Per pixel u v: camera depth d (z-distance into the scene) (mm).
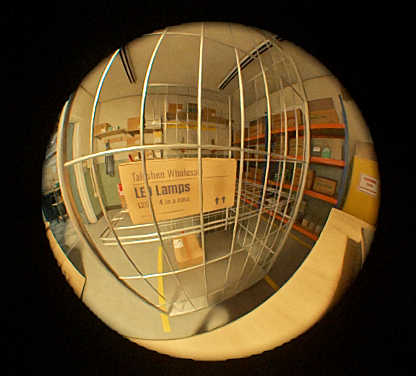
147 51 382
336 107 456
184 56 667
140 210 197
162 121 1800
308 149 303
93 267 482
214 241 983
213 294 473
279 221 1508
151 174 189
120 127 1401
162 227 1423
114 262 675
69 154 661
